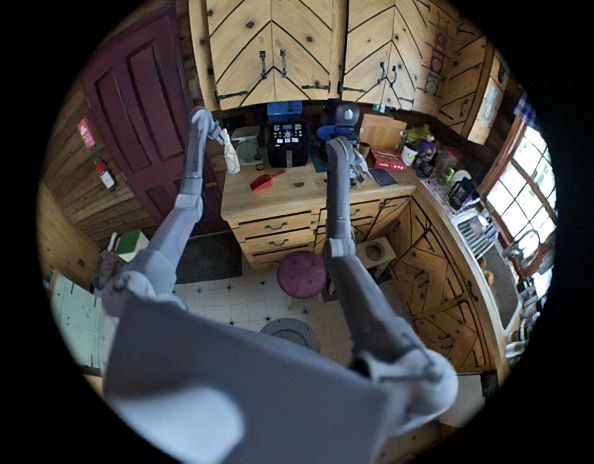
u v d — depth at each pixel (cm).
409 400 8.5
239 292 142.5
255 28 38.1
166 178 115.1
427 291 91.4
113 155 78.2
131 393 5.1
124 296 15.1
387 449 38.0
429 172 98.3
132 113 65.6
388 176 97.9
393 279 134.5
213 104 61.2
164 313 11.7
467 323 52.4
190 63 61.2
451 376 8.9
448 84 57.3
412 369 12.1
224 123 99.2
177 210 44.8
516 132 32.8
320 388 8.8
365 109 99.2
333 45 49.4
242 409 7.4
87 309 74.9
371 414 6.7
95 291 113.0
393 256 119.4
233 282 148.3
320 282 104.9
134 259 22.0
